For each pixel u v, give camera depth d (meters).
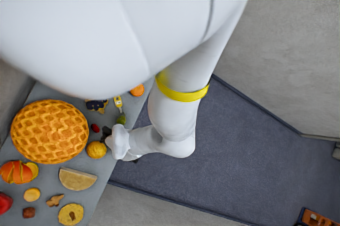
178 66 0.149
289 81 1.396
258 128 2.187
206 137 1.927
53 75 0.051
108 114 0.733
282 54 1.149
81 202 0.722
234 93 2.015
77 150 0.604
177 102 0.182
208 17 0.066
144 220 1.195
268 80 1.510
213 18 0.069
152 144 0.382
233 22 0.092
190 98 0.170
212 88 1.906
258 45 1.163
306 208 2.643
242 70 1.533
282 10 0.866
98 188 0.742
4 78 0.500
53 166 0.677
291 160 2.450
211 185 2.001
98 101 0.708
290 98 1.642
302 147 2.511
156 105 0.202
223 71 1.691
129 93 0.757
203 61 0.130
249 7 0.926
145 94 0.782
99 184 0.742
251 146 2.169
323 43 0.944
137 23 0.051
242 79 1.683
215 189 2.025
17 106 0.646
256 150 2.203
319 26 0.864
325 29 0.865
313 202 2.703
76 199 0.715
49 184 0.677
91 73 0.055
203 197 1.974
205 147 1.933
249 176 2.195
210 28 0.074
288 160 2.428
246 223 2.159
